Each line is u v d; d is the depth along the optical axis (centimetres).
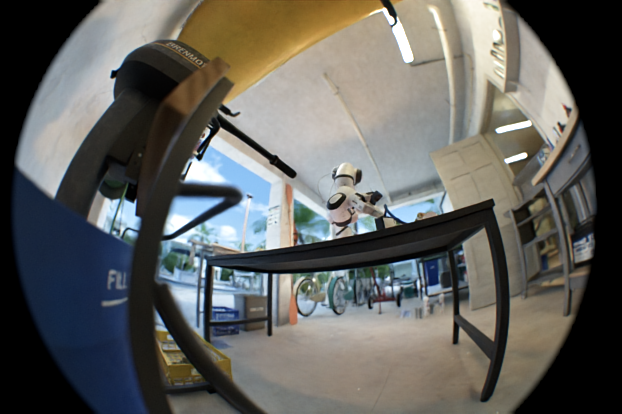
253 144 52.3
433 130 187.7
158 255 10.8
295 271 146.5
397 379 44.1
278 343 115.8
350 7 37.2
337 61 123.0
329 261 100.2
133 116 23.2
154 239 10.9
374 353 81.9
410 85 133.8
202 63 32.1
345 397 39.5
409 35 78.3
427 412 14.8
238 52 59.1
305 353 95.3
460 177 142.8
